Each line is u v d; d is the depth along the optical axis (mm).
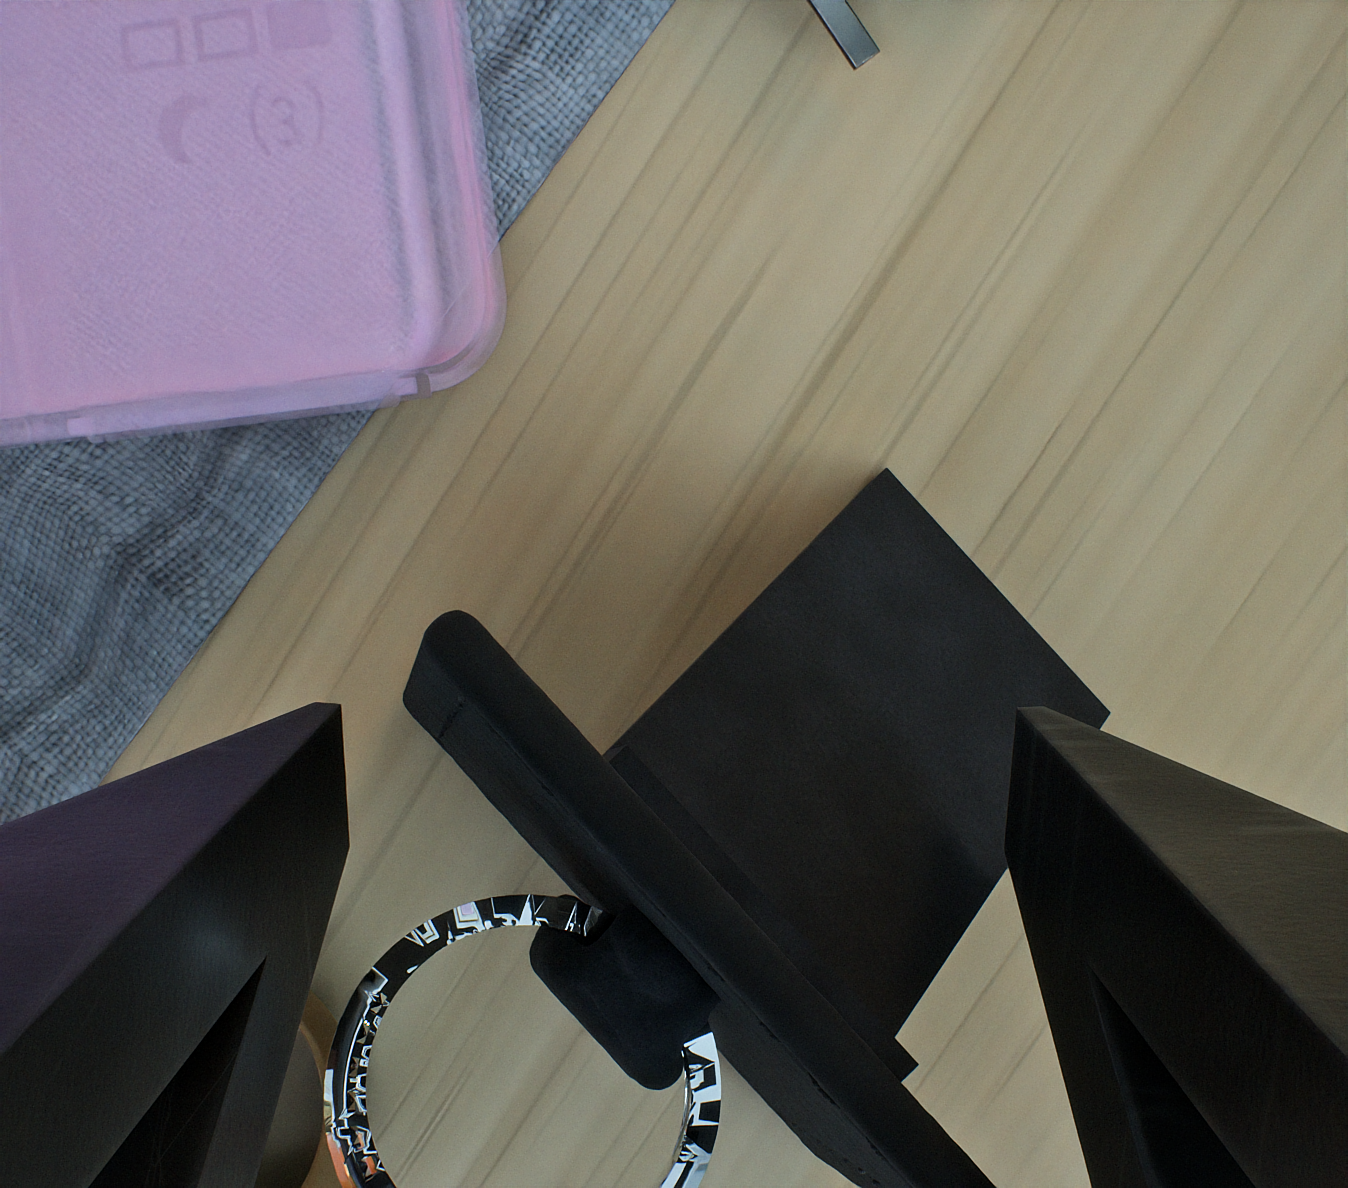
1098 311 165
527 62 167
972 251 166
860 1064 122
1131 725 169
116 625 176
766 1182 176
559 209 169
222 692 176
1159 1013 117
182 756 131
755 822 141
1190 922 111
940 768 154
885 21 164
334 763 143
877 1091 122
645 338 169
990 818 154
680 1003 134
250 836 125
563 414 171
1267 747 168
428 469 172
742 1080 176
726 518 170
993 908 172
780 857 141
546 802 132
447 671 122
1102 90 163
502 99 167
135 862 114
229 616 176
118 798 123
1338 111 162
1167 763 131
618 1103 177
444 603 173
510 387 171
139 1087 109
